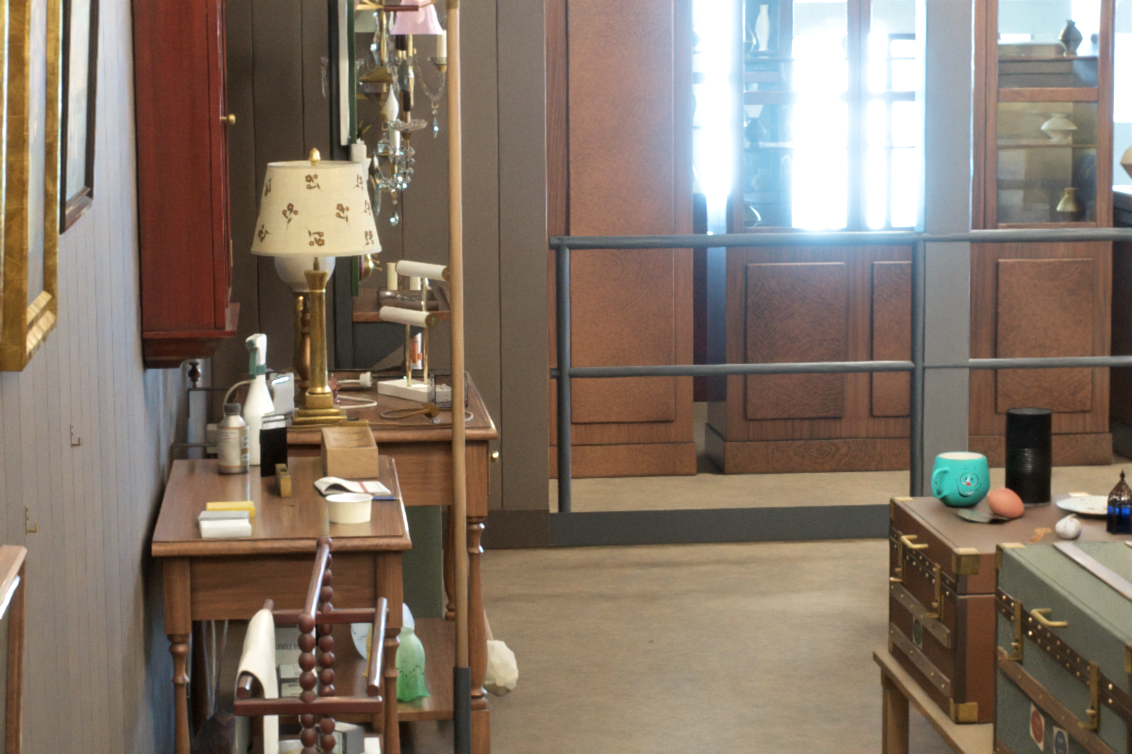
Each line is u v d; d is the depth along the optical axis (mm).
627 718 6559
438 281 8509
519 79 8449
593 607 7778
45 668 2999
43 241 2844
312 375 5956
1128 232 8707
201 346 4918
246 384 6571
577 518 8653
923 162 8642
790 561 8398
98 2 3516
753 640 7356
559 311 8571
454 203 5690
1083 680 4451
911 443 8741
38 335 2715
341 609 4456
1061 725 4566
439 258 8500
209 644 7360
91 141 3524
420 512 7602
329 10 7280
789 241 8607
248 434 5436
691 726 6481
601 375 8612
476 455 5898
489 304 8534
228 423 5412
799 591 7966
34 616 2890
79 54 3367
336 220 5813
